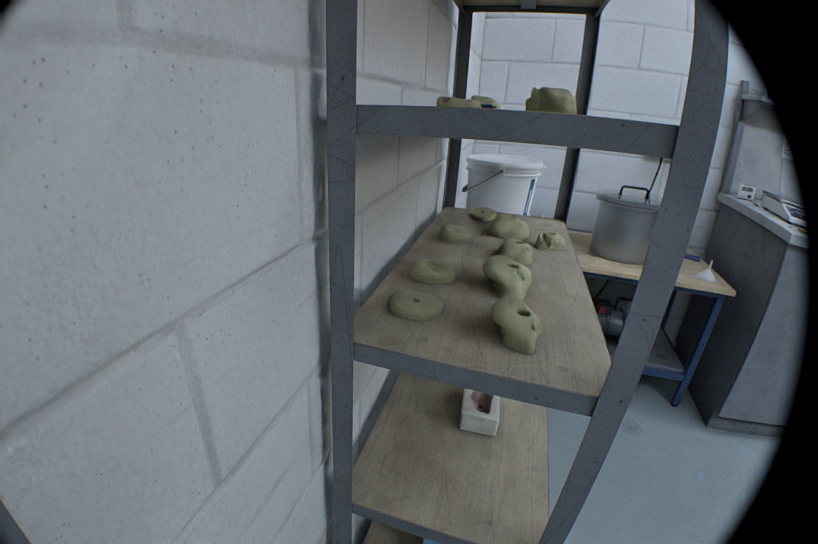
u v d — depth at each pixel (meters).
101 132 0.214
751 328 1.276
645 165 1.750
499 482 0.714
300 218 0.454
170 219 0.276
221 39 0.288
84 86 0.197
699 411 1.565
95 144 0.212
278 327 0.448
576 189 1.912
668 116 1.633
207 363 0.341
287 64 0.380
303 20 0.386
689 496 1.184
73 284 0.214
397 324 0.581
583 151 1.837
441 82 1.055
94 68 0.200
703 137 0.302
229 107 0.312
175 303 0.294
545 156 1.910
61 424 0.216
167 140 0.261
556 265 0.814
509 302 0.561
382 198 0.740
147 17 0.223
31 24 0.161
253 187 0.361
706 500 1.155
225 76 0.300
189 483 0.339
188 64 0.263
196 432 0.340
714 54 0.273
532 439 0.812
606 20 1.584
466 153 1.809
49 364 0.206
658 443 1.423
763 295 1.225
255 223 0.373
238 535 0.433
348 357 0.544
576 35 1.654
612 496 1.221
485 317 0.605
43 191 0.189
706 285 1.375
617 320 1.726
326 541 0.761
